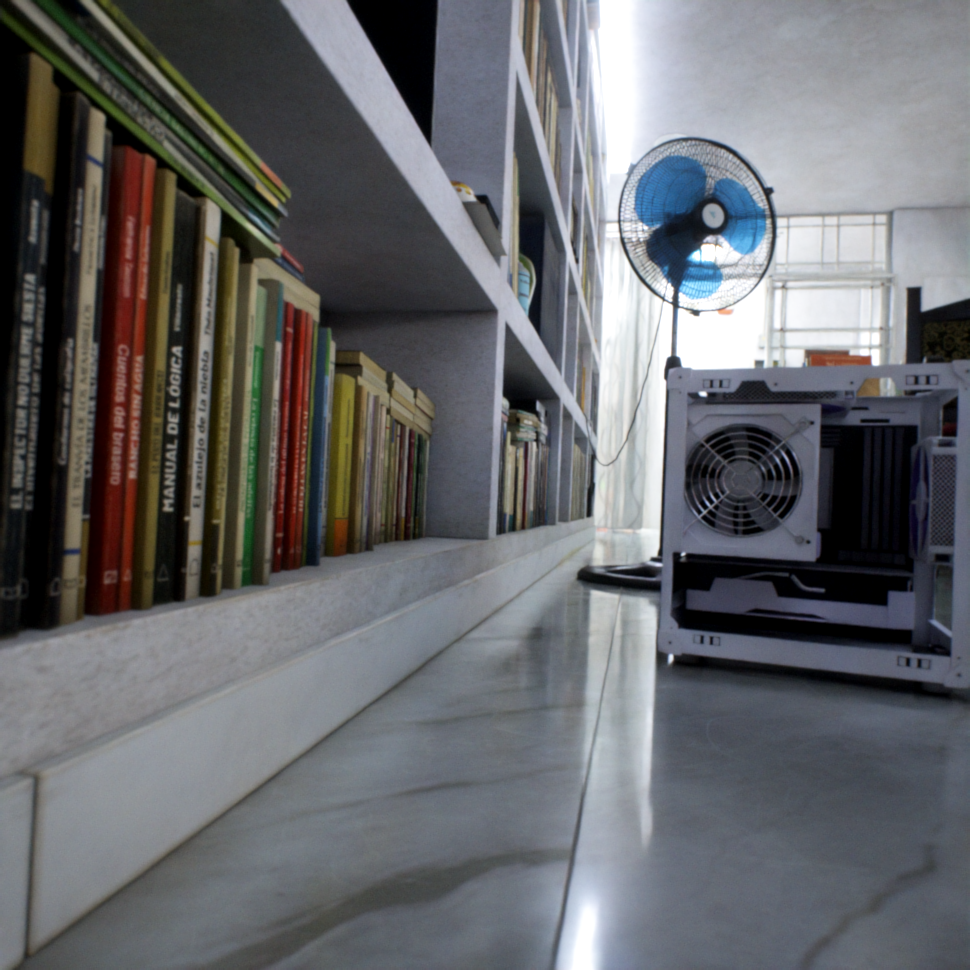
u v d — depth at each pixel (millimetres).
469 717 663
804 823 468
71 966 298
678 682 833
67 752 329
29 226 319
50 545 338
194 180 439
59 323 341
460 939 328
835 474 1073
